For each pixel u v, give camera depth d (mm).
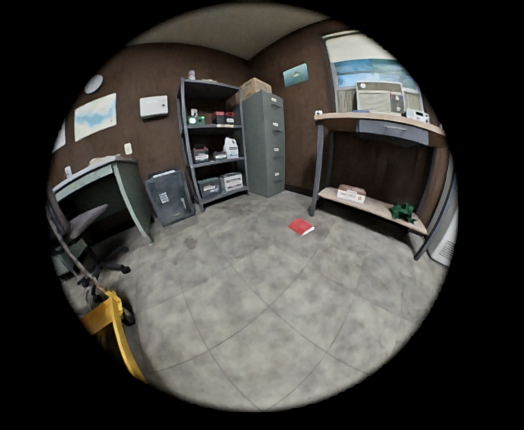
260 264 587
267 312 353
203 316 333
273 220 974
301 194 1478
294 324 291
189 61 655
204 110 1113
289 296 405
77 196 382
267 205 1247
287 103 1081
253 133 1217
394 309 161
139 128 732
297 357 175
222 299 412
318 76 650
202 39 462
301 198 1356
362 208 637
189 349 197
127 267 455
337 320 256
